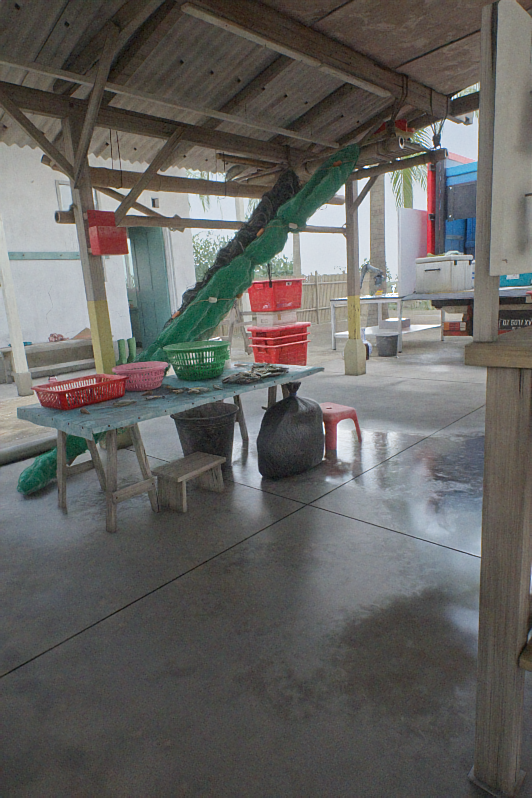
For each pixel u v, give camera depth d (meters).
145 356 2.925
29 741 1.096
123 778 0.997
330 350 7.103
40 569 1.800
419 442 2.895
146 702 1.179
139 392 2.384
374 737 1.048
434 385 4.371
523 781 0.937
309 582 1.609
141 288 8.359
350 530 1.927
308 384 4.796
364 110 3.989
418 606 1.455
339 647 1.314
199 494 2.369
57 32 2.428
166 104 2.916
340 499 2.208
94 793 0.971
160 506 2.204
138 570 1.749
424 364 5.448
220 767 1.006
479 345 0.759
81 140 2.655
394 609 1.449
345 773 0.976
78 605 1.572
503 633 0.845
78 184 2.795
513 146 0.706
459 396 3.917
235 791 0.956
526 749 0.999
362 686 1.182
